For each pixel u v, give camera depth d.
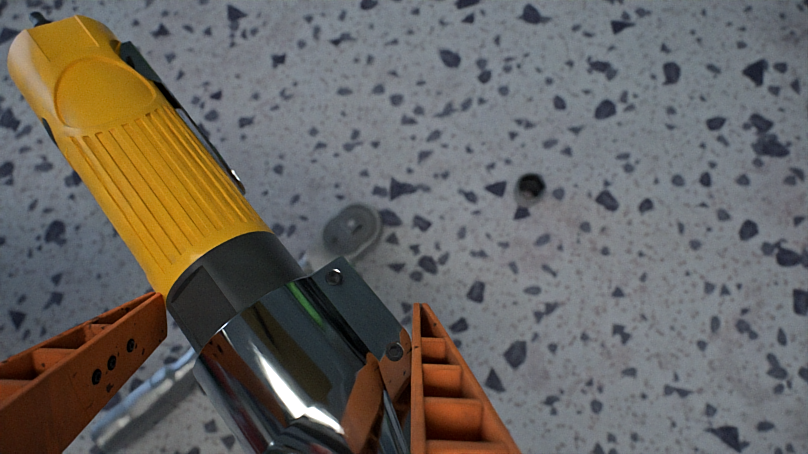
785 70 0.451
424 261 0.419
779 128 0.437
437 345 0.132
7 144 0.462
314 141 0.451
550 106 0.451
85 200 0.445
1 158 0.458
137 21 0.491
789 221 0.416
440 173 0.438
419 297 0.412
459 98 0.456
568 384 0.390
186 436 0.391
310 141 0.451
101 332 0.129
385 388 0.144
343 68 0.469
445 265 0.417
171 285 0.153
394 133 0.450
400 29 0.477
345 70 0.468
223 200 0.164
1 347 0.414
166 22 0.489
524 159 0.439
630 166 0.434
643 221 0.421
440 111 0.454
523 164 0.438
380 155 0.445
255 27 0.484
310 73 0.469
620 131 0.442
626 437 0.379
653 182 0.429
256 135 0.454
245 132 0.456
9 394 0.105
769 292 0.402
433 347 0.133
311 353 0.138
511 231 0.423
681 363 0.391
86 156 0.169
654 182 0.429
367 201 0.434
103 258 0.430
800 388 0.383
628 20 0.470
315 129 0.454
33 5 0.500
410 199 0.433
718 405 0.382
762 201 0.421
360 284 0.158
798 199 0.421
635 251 0.414
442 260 0.419
